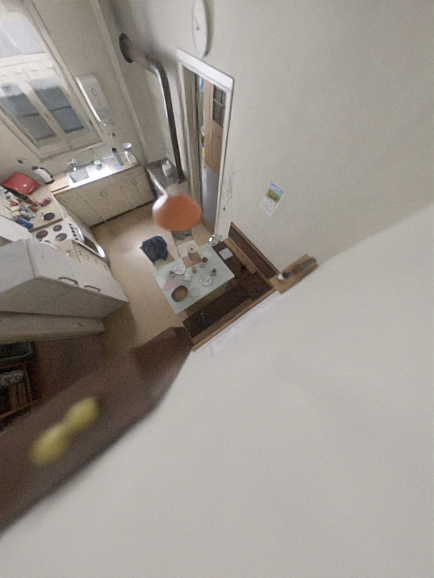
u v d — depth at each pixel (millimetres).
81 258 1960
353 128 724
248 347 502
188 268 1956
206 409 310
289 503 110
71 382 2055
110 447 488
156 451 289
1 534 416
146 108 2212
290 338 357
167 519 157
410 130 602
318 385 185
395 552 72
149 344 792
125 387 542
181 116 1801
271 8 736
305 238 1279
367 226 883
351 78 652
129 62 1803
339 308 335
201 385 462
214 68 1129
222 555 108
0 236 1537
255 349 442
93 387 540
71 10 1535
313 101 789
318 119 810
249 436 184
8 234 1643
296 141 951
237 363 434
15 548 301
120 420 506
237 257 2385
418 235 425
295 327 398
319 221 1102
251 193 1522
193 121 1775
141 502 200
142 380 552
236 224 2080
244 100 1082
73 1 1507
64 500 354
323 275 778
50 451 416
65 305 1592
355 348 202
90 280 1752
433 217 483
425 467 87
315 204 1061
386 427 112
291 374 238
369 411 129
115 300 2152
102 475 344
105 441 485
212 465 181
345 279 490
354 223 928
